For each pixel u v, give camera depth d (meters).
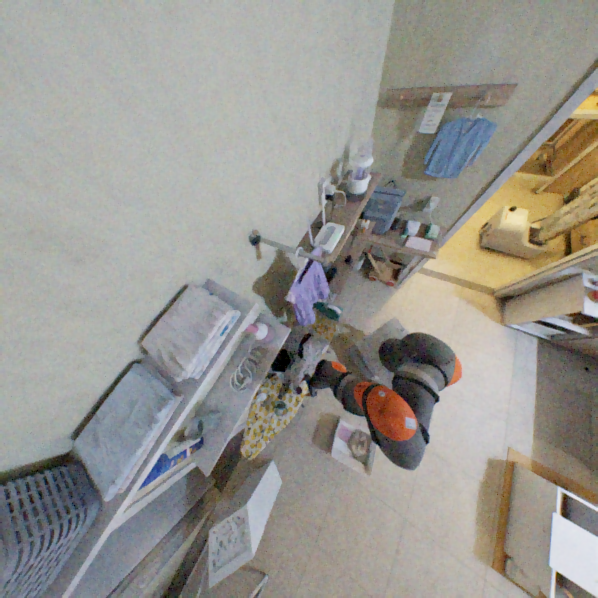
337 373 0.672
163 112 0.247
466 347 1.636
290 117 0.464
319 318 1.115
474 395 1.470
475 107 0.794
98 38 0.177
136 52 0.203
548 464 1.214
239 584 1.239
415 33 0.723
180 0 0.215
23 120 0.161
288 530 1.322
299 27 0.376
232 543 0.953
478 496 1.215
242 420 1.182
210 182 0.350
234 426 0.594
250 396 0.627
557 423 1.296
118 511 0.262
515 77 0.696
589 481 1.140
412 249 1.382
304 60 0.426
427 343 0.626
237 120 0.345
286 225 0.672
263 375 0.651
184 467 0.716
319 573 1.195
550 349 1.504
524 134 0.812
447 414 1.450
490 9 0.602
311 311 0.822
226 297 0.405
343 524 1.282
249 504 1.055
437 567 1.111
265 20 0.311
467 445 1.344
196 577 1.294
